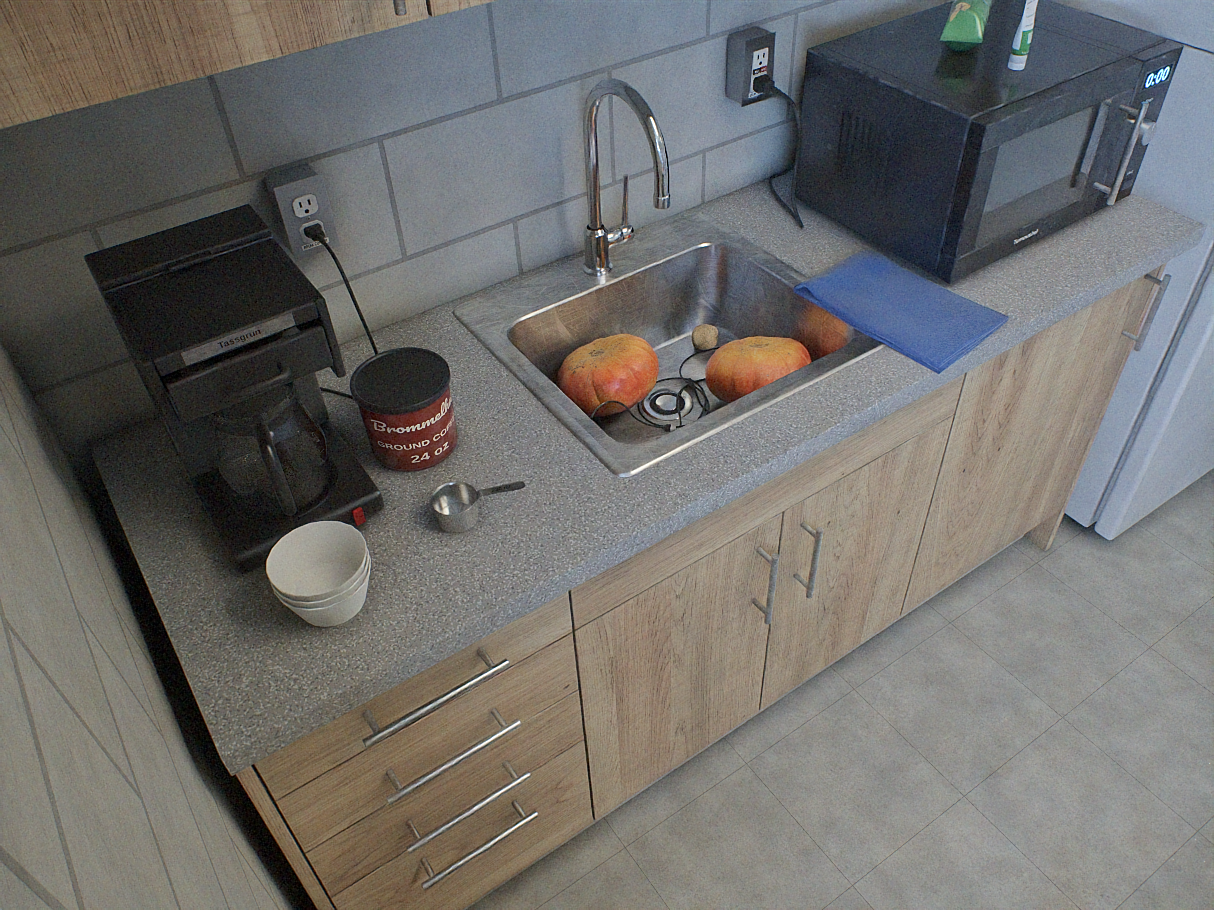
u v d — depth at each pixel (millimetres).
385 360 1332
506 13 1413
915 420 1595
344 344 1564
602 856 1861
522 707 1395
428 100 1420
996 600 2270
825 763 1985
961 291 1610
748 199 1860
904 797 1925
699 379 1730
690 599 1500
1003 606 2257
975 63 1573
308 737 1157
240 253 1136
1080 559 2351
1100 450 2242
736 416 1394
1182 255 1887
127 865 529
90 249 1266
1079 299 1602
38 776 443
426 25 1355
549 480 1318
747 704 1854
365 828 1338
